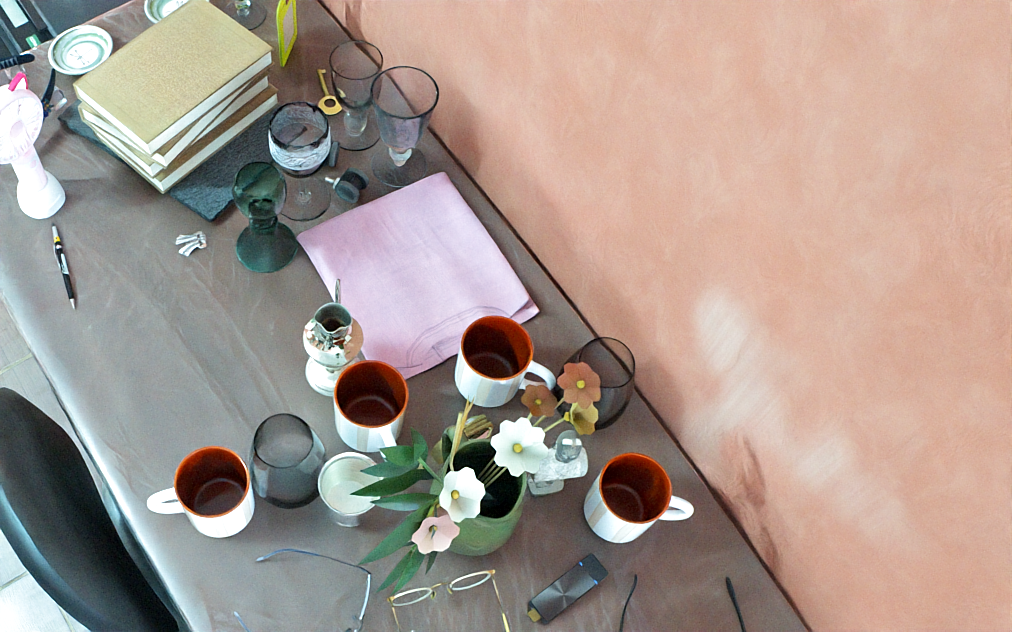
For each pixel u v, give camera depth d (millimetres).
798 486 1035
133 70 1230
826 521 1018
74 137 1361
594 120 1012
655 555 1175
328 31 1408
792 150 776
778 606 1154
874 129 681
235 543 1188
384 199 1303
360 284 1272
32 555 1121
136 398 1243
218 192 1311
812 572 1094
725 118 828
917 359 772
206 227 1312
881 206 719
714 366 1065
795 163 781
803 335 897
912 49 606
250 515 1178
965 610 870
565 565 1173
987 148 596
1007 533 769
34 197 1287
